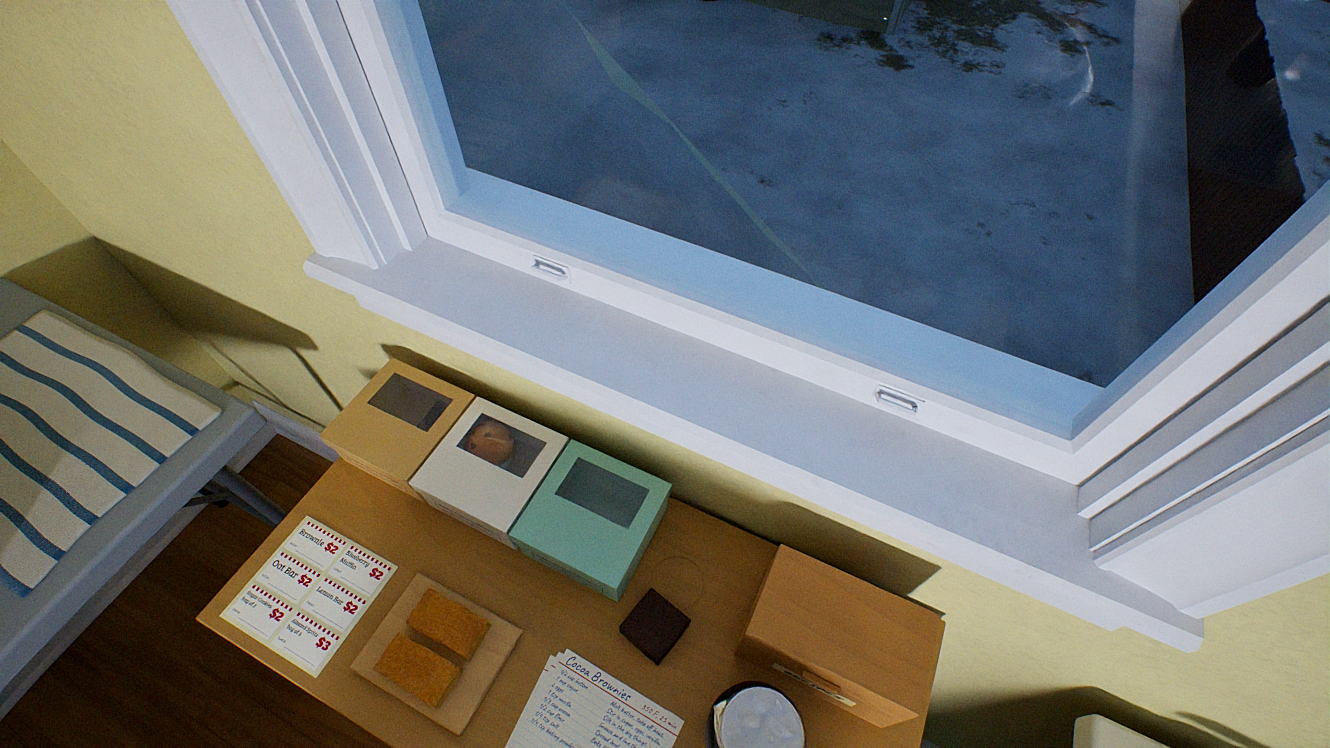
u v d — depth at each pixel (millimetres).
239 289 993
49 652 1339
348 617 707
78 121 780
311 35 511
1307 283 341
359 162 606
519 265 686
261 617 704
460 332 644
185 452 840
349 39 532
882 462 560
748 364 622
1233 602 449
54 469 817
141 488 807
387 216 668
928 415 569
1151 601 491
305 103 534
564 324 648
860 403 597
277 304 964
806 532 731
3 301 994
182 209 846
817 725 654
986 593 649
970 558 525
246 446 1627
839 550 728
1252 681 551
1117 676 656
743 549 766
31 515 778
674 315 629
